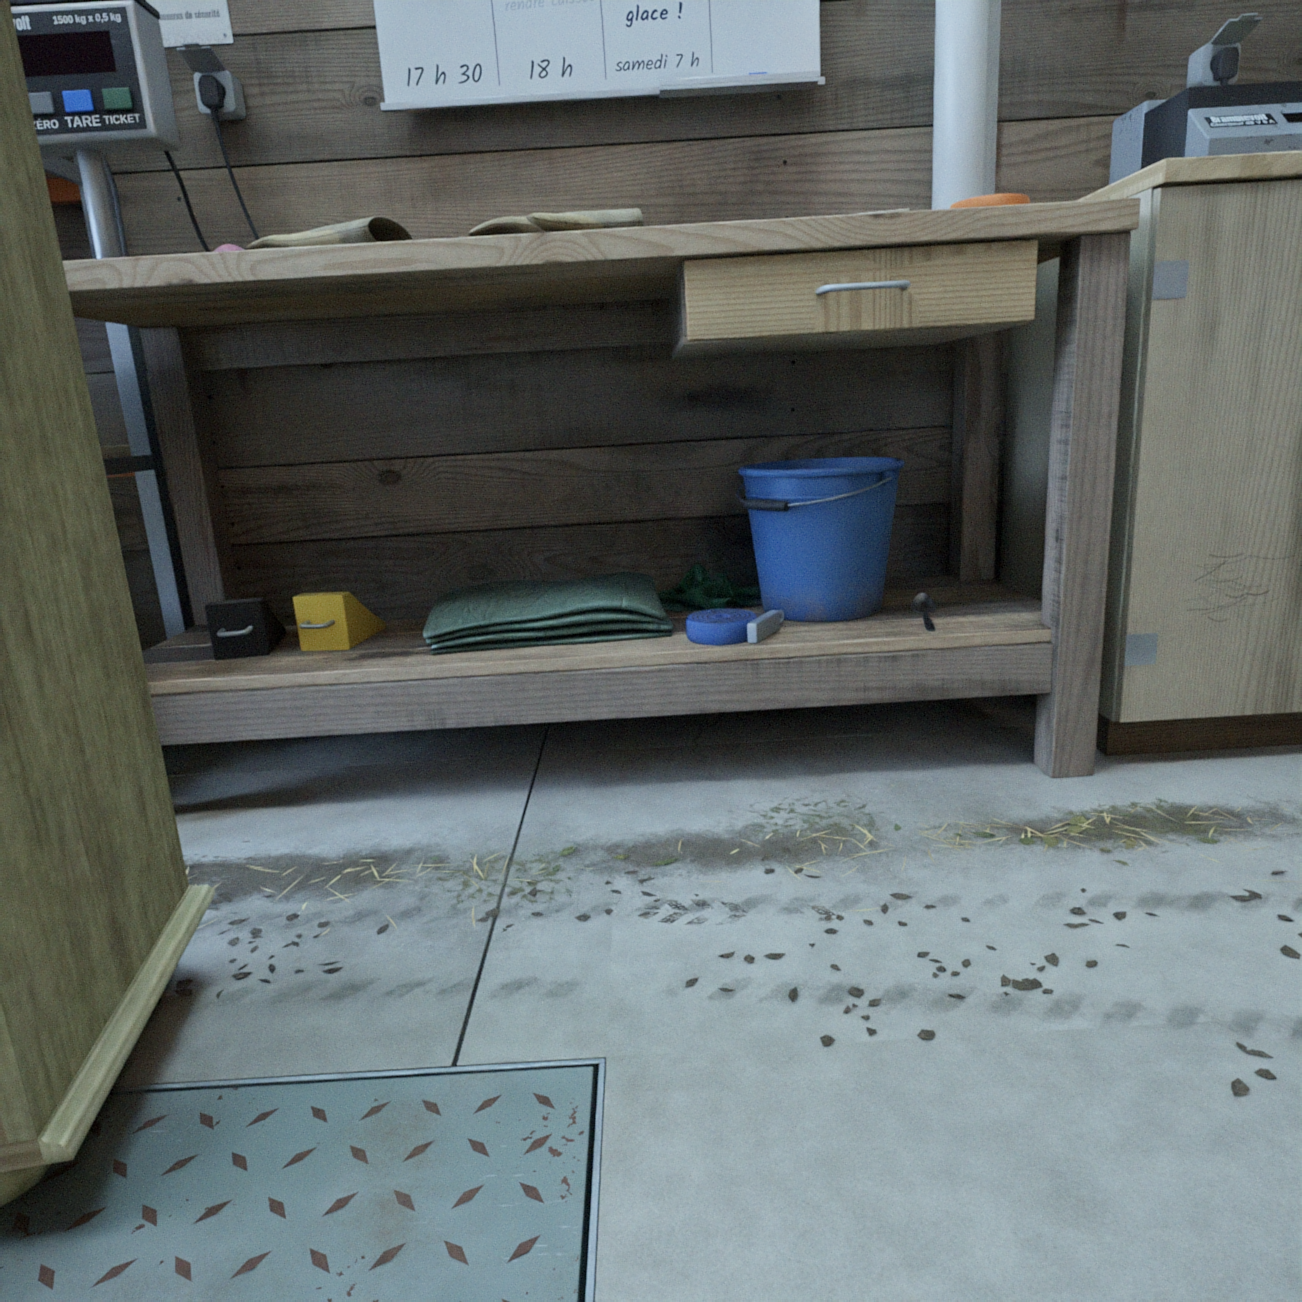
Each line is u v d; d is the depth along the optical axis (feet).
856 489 4.935
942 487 6.232
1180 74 5.625
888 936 3.565
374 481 6.167
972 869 4.025
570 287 5.000
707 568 6.344
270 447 6.102
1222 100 4.583
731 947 3.554
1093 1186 2.405
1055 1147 2.534
